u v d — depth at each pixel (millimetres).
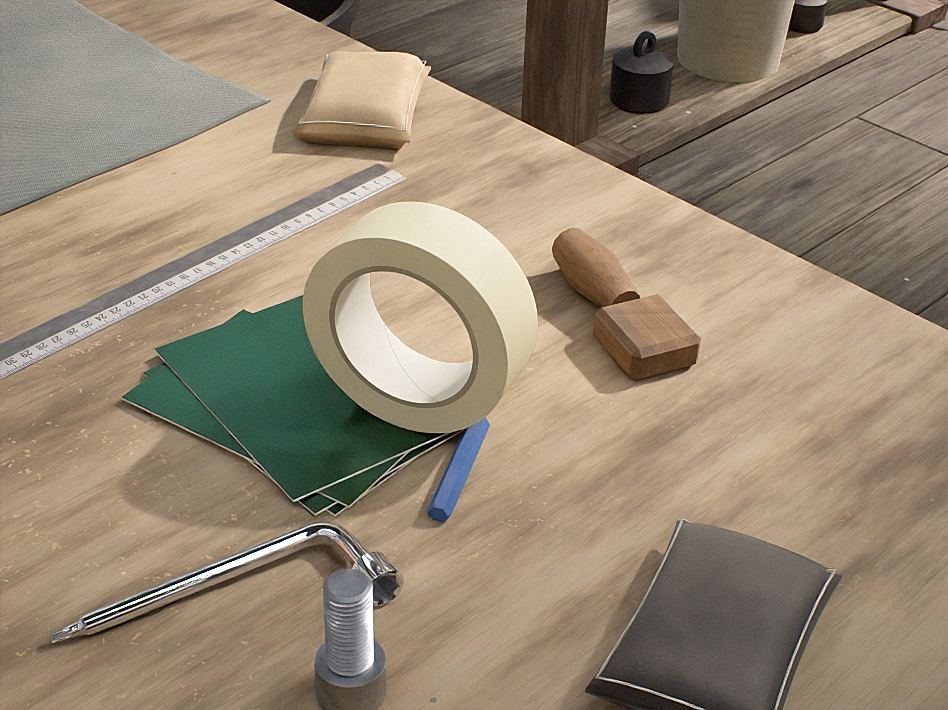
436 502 711
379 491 732
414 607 669
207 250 904
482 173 992
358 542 683
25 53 1119
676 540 677
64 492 725
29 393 787
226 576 672
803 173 2605
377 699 618
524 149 1021
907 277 2342
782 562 655
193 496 725
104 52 1124
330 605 588
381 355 769
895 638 662
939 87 2903
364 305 768
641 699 611
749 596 636
